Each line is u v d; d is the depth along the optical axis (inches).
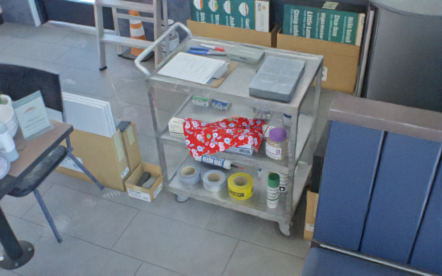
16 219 104.79
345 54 131.65
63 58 162.31
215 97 81.19
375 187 65.50
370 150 63.02
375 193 65.88
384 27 88.37
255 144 87.50
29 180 88.44
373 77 95.80
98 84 148.08
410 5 85.44
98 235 100.39
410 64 89.13
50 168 91.29
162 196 108.78
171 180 103.65
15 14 183.55
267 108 78.25
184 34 158.01
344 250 73.07
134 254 96.15
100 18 146.40
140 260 94.93
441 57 87.61
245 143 86.24
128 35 167.73
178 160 118.39
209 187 99.97
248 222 101.70
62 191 111.25
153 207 106.18
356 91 103.45
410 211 65.08
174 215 104.08
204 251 96.11
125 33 167.70
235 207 97.12
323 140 86.67
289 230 95.94
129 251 96.79
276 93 77.78
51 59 162.12
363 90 101.65
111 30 177.52
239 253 95.39
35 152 76.02
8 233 91.55
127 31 166.79
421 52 87.02
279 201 97.63
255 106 78.98
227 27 141.24
